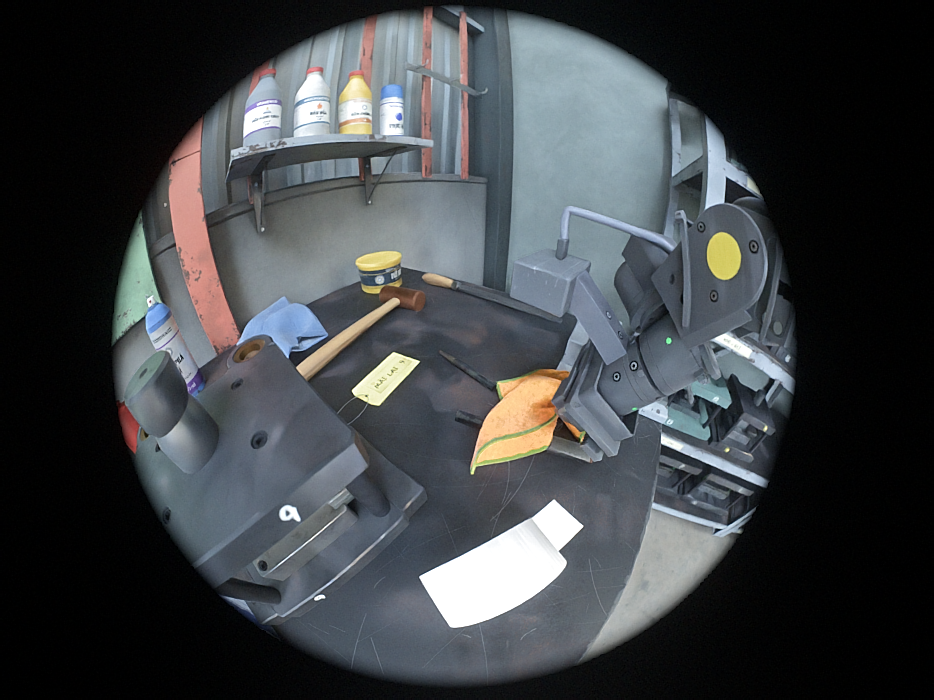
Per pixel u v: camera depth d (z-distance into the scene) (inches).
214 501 2.02
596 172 31.76
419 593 4.87
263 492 2.48
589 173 32.69
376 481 7.25
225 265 15.28
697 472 21.33
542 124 31.64
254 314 19.80
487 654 2.83
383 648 2.86
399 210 30.37
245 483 2.50
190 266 10.35
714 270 2.63
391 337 16.37
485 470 8.83
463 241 44.94
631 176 27.99
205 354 15.78
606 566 4.88
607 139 26.49
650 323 6.16
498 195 40.76
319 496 3.15
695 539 19.09
